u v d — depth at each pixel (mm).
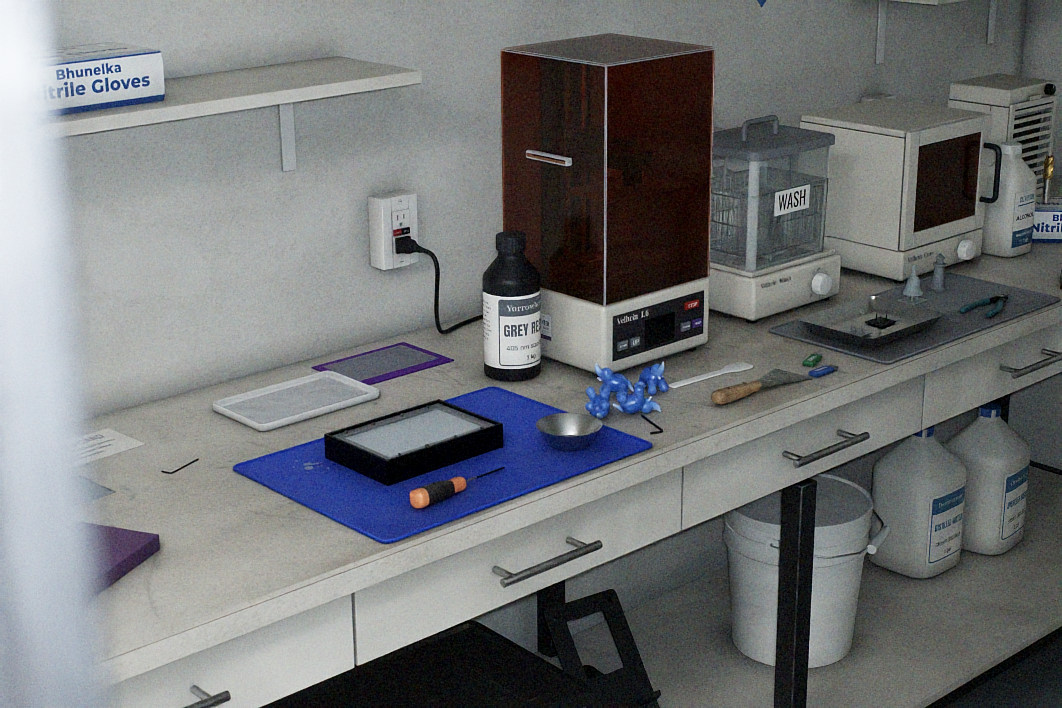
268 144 2540
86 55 2166
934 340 2727
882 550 3450
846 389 2541
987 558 3502
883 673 3054
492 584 2163
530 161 2908
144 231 2430
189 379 2540
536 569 2149
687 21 3093
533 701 2569
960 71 3714
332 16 2565
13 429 126
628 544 2327
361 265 2711
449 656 2705
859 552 2977
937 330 2777
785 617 2658
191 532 2052
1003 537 3503
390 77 2413
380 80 2402
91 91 2148
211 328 2545
